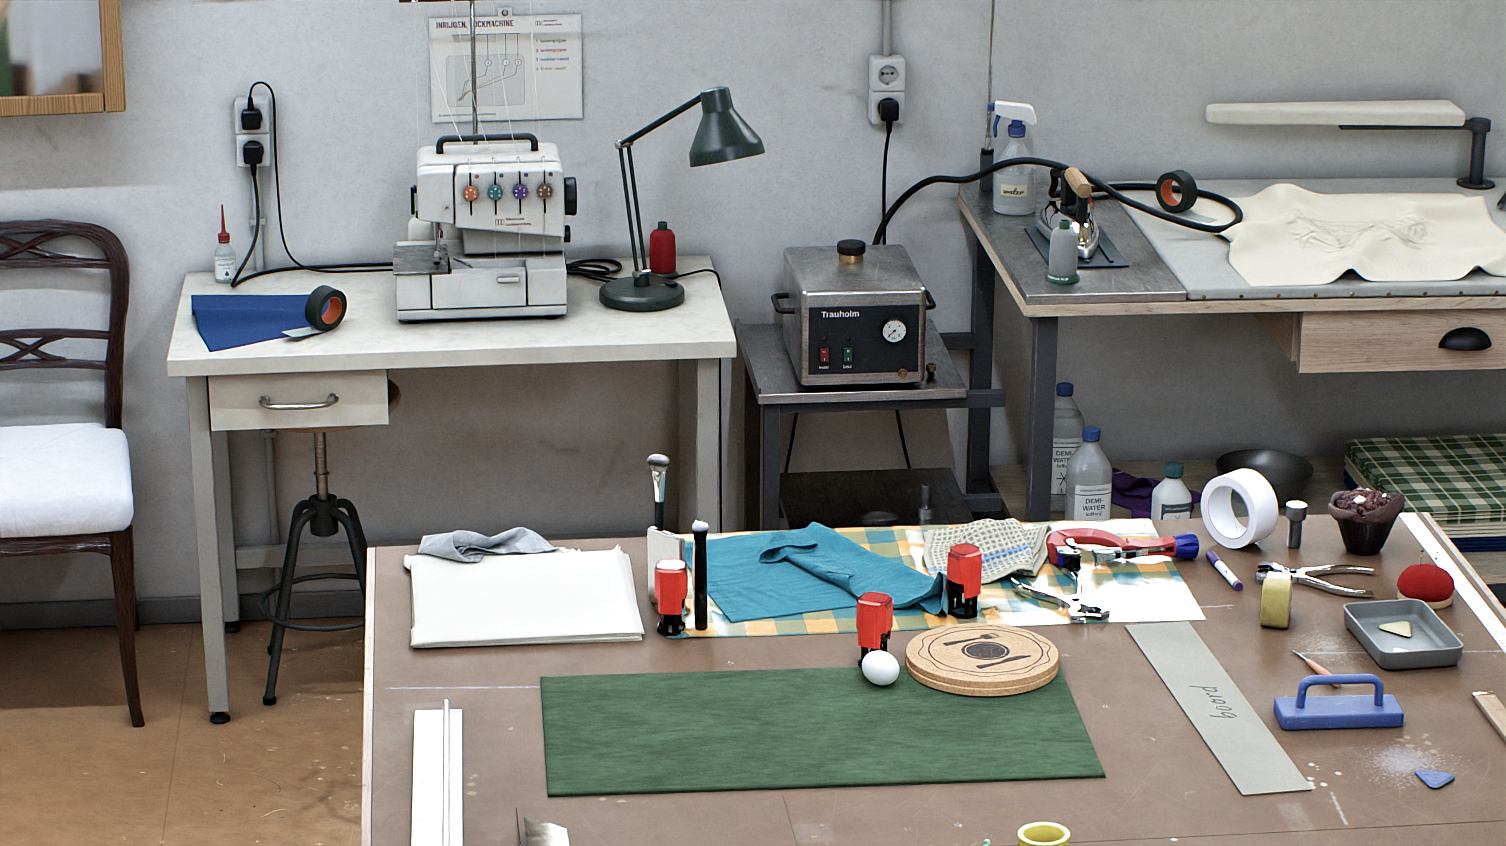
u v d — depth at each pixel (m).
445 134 6.184
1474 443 6.383
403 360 5.790
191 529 6.471
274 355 5.766
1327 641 4.224
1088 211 5.904
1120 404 6.542
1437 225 6.027
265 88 6.113
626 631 4.234
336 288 6.136
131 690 6.063
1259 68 6.273
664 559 4.300
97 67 5.923
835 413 6.495
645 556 4.502
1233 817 3.750
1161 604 4.338
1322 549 4.524
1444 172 6.395
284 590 6.131
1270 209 6.123
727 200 6.291
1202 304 5.670
